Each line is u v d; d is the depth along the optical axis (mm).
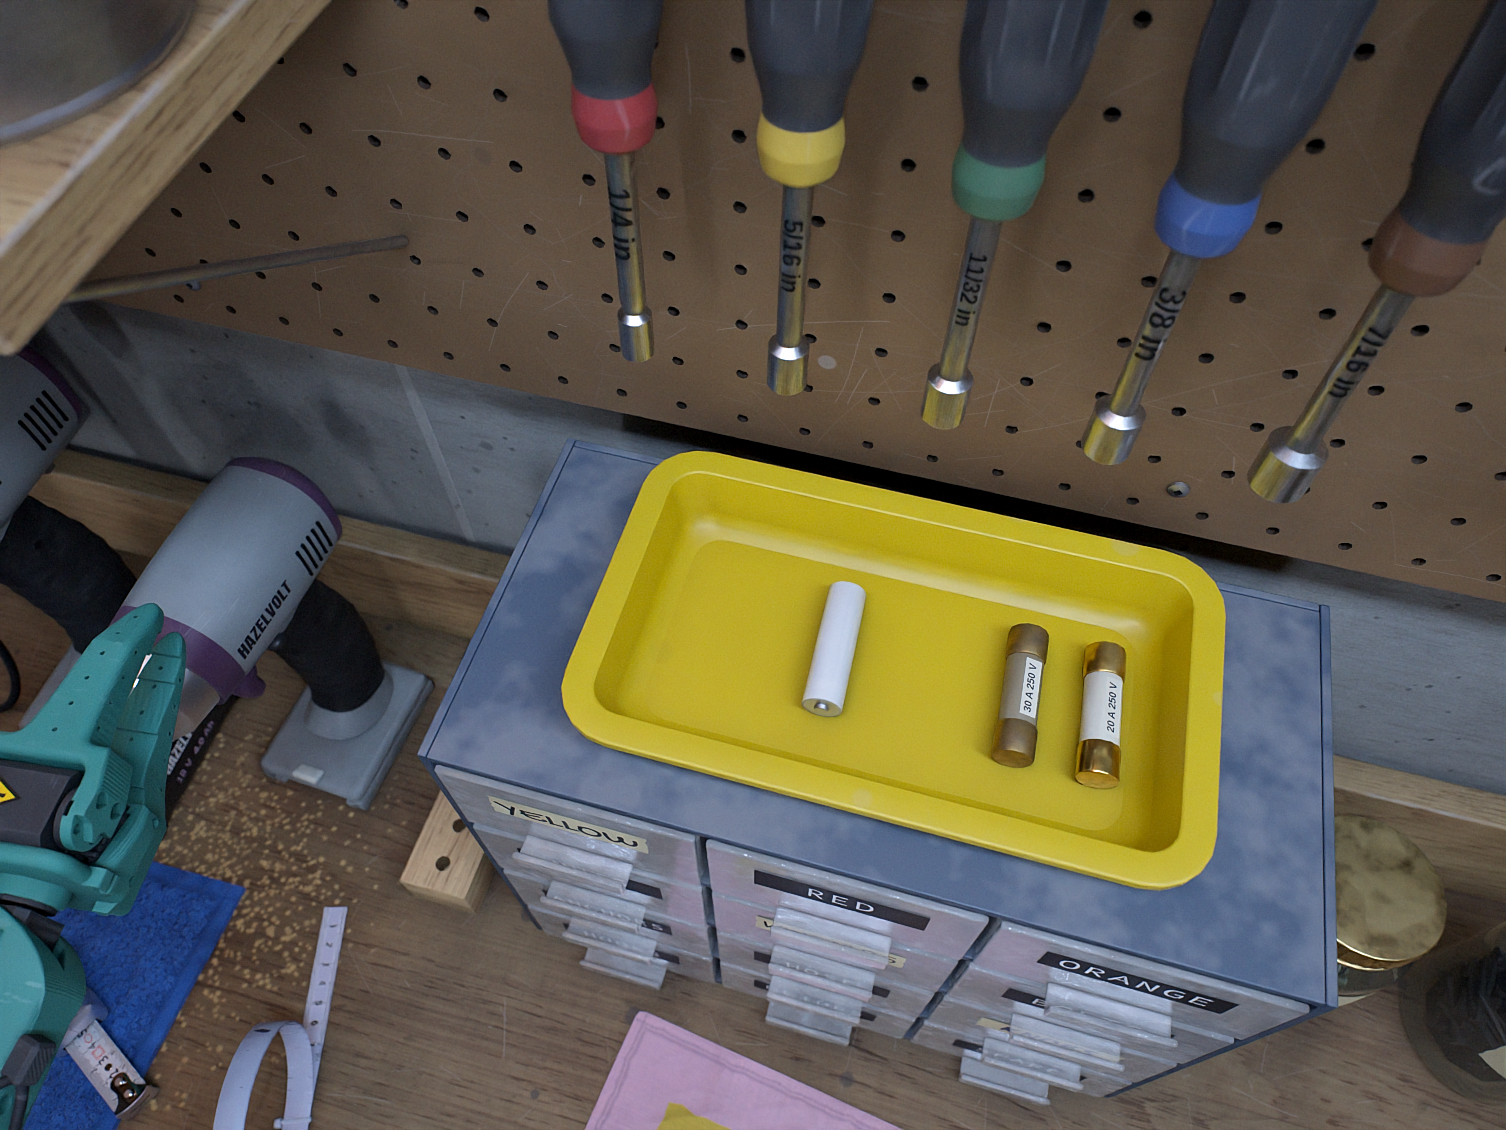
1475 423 323
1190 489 381
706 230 344
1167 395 348
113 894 346
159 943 574
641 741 343
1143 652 387
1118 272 314
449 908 588
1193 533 401
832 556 410
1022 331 342
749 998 562
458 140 341
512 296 396
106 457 662
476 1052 548
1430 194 231
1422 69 245
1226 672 387
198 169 386
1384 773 535
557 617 401
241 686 515
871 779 361
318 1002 561
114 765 341
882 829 356
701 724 373
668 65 298
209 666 456
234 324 460
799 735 371
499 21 301
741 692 380
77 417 501
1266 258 296
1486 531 359
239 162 377
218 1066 545
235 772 632
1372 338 266
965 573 402
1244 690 383
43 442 480
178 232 419
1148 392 349
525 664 390
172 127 239
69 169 217
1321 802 360
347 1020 557
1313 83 215
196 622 453
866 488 398
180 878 593
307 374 523
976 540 390
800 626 395
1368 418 333
